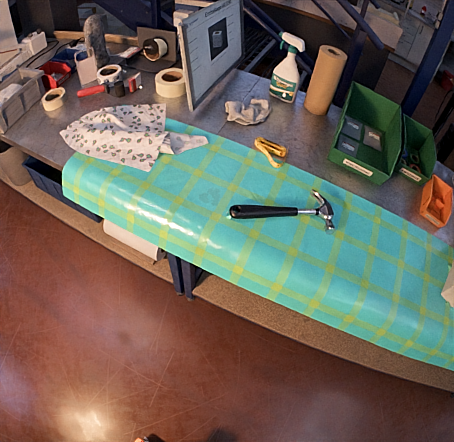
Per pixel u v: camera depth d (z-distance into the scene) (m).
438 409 1.211
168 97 1.043
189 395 1.301
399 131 0.844
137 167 0.864
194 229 0.775
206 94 0.992
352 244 0.783
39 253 1.606
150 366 1.360
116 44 1.280
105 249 1.663
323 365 1.407
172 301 1.545
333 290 0.711
